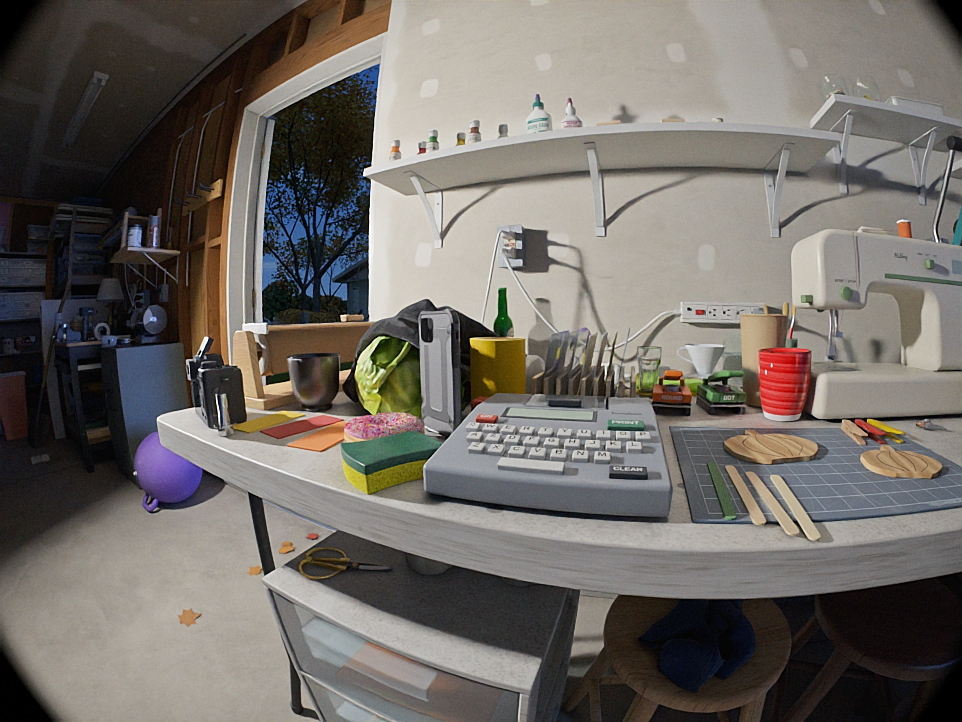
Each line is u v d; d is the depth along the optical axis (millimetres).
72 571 702
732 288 827
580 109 921
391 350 509
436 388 451
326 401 573
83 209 2041
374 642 310
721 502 239
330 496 303
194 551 1086
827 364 468
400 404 500
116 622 599
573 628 576
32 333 2400
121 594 718
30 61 760
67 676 346
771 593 175
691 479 291
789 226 748
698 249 851
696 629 344
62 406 1881
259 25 1387
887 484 197
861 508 180
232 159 1515
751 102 736
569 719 573
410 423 405
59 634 443
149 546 1025
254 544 1230
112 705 349
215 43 1407
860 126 572
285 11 1337
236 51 1531
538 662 281
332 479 318
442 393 439
